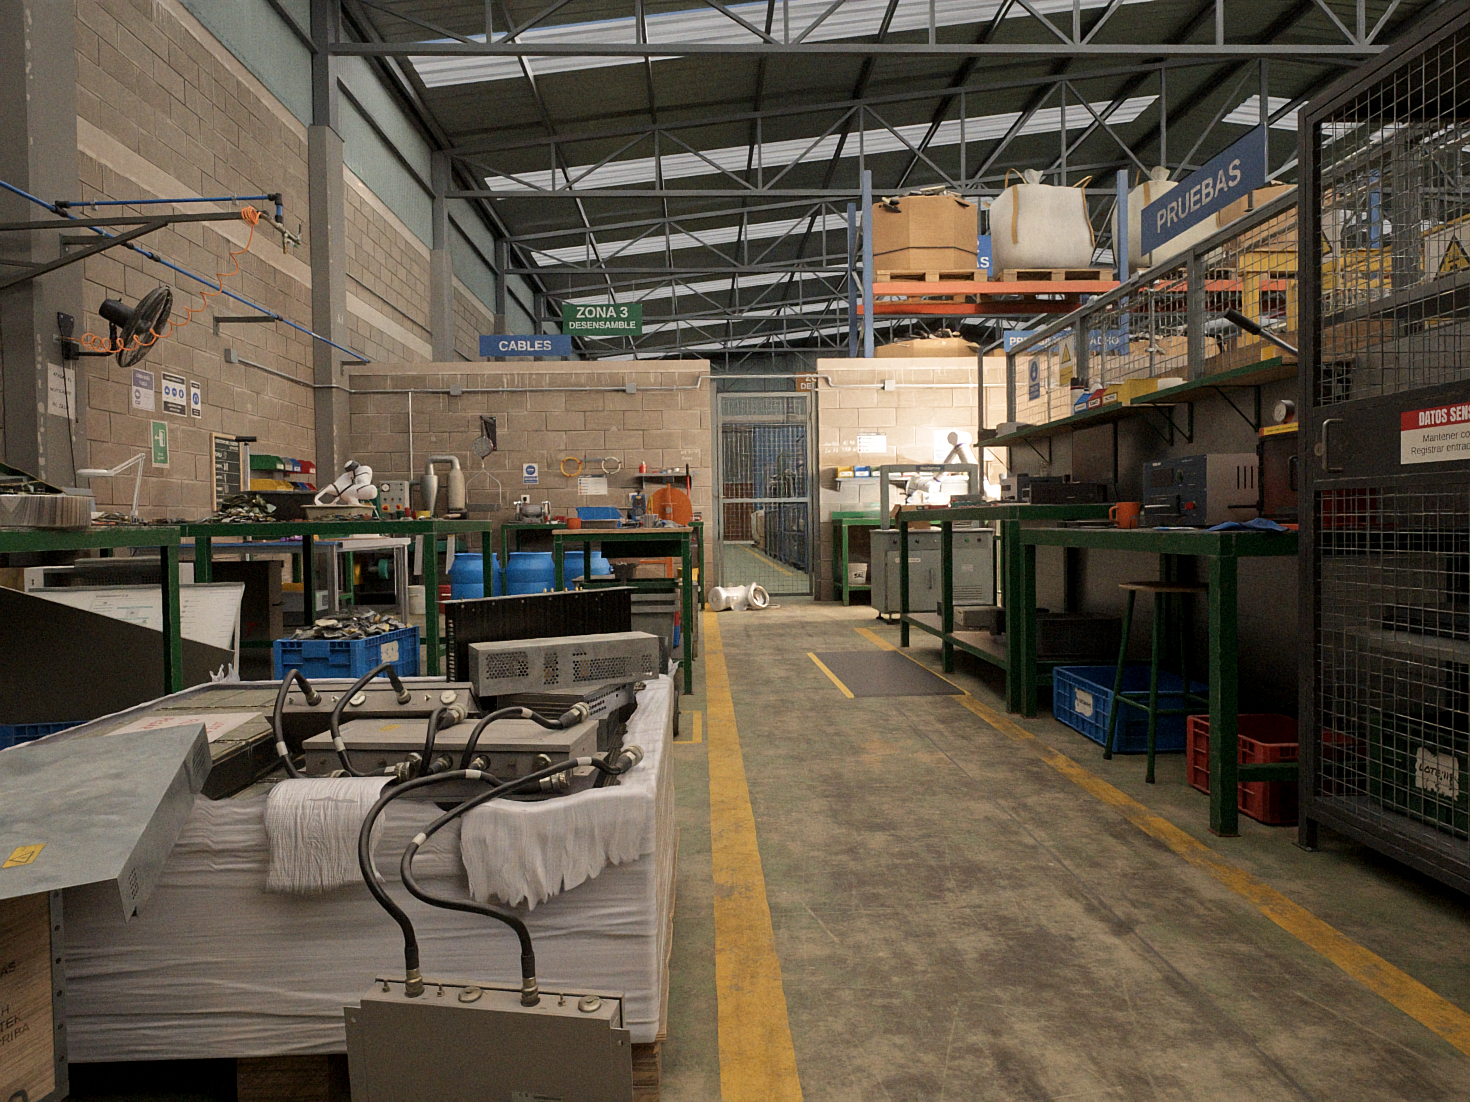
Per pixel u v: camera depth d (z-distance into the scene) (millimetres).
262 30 8099
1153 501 3189
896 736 3596
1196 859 2263
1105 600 4698
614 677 1813
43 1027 1178
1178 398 3730
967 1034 1513
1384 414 2028
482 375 9545
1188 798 2752
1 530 1972
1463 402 1818
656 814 1367
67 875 995
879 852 2346
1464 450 1817
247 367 7780
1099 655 4097
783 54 9398
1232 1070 1403
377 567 9008
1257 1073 1395
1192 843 2373
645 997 1320
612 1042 1116
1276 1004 1590
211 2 7270
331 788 1312
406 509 4851
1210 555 2443
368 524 4367
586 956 1319
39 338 5048
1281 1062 1422
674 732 3641
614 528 4623
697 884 2157
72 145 5321
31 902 1164
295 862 1279
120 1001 1296
